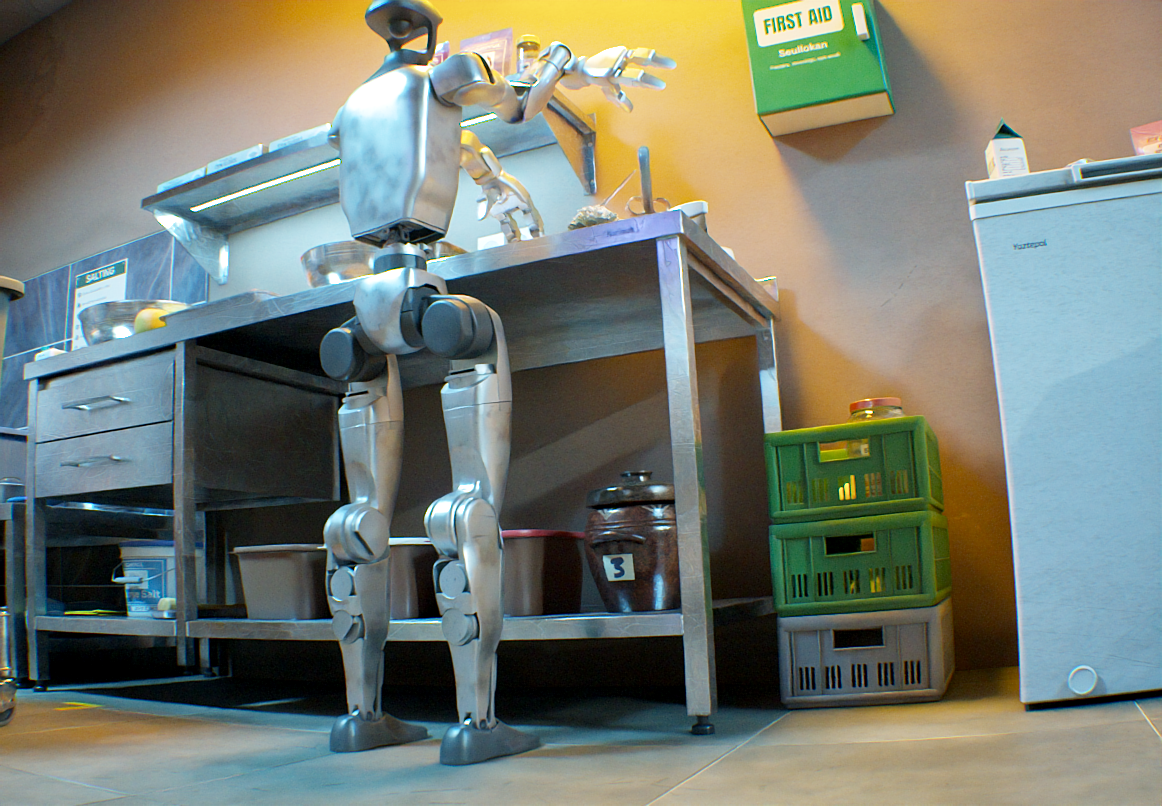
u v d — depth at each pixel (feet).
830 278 7.369
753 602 6.424
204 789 3.854
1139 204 4.573
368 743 4.988
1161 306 4.471
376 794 3.831
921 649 5.367
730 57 7.968
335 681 8.829
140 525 9.067
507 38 8.057
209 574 9.439
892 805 3.079
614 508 5.727
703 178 7.932
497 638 4.798
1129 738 3.471
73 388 7.566
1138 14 6.491
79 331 11.120
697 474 5.209
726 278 6.697
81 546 10.618
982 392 6.761
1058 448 4.633
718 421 7.608
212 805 3.550
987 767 3.433
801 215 7.532
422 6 5.480
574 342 8.156
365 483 5.350
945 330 6.936
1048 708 4.505
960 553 6.678
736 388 7.580
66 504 9.057
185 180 9.212
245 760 4.604
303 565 6.625
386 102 5.224
